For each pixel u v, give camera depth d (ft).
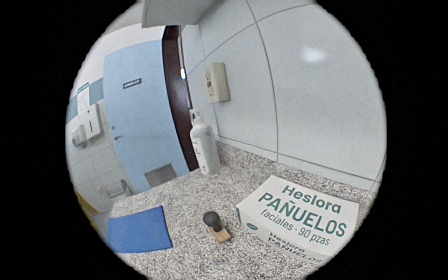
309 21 0.245
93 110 2.050
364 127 0.245
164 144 4.108
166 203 0.914
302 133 0.605
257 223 0.460
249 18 0.515
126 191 3.133
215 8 0.657
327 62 0.318
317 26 0.231
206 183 1.179
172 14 0.637
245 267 0.318
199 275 0.267
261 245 0.453
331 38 0.214
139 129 3.426
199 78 1.432
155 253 0.370
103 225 1.602
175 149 4.410
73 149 1.417
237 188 1.033
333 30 0.168
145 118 3.509
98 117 2.348
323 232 0.240
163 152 4.121
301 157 0.652
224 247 0.485
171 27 2.462
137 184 3.510
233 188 1.044
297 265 0.215
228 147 1.270
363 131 0.255
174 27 2.532
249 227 0.554
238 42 0.714
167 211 0.813
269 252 0.386
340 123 0.378
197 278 0.241
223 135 1.399
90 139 2.271
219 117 1.339
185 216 0.766
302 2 0.166
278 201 0.543
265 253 0.387
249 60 0.722
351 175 0.340
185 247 0.479
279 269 0.241
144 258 0.284
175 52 3.663
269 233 0.400
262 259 0.350
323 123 0.470
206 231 0.622
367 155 0.237
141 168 3.609
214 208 0.837
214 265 0.351
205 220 0.512
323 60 0.332
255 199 0.605
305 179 0.589
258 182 1.015
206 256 0.419
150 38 3.007
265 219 0.455
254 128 0.944
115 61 2.118
